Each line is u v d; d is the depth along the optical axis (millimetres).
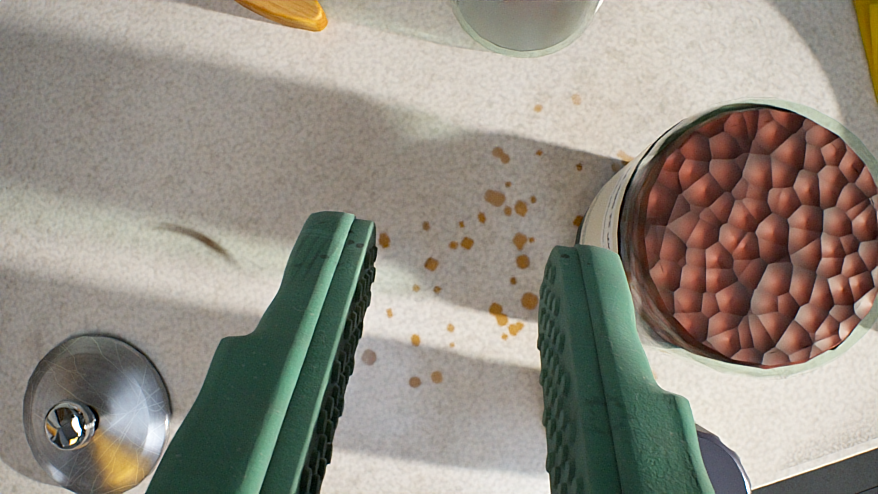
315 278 93
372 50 274
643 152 180
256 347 80
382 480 265
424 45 273
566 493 79
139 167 277
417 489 264
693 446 75
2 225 279
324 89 274
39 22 283
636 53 268
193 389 271
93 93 279
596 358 86
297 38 276
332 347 82
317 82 274
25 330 276
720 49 266
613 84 268
